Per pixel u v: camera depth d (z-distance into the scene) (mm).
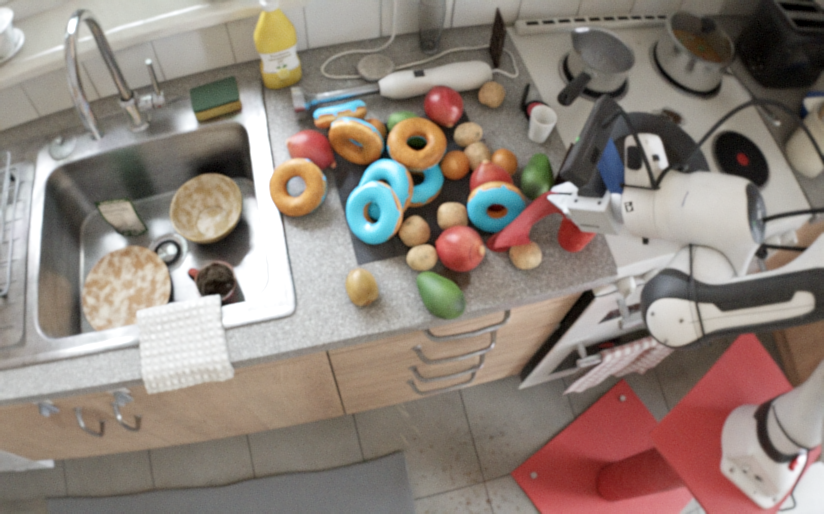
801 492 1573
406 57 1164
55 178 1053
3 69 947
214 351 875
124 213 1089
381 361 1192
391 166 950
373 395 1449
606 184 709
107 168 1094
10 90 1001
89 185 1118
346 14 1110
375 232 933
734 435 920
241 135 1109
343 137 978
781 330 1783
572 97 998
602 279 952
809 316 484
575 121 1104
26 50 967
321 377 1199
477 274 951
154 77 986
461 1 1142
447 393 1772
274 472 1651
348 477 1643
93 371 861
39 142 1067
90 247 1151
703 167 1016
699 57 1065
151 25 980
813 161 1019
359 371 1221
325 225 987
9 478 1573
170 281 1120
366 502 1613
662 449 949
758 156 1078
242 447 1682
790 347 1664
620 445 1679
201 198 1178
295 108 1042
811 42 1028
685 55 1085
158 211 1191
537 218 918
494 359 1416
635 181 677
